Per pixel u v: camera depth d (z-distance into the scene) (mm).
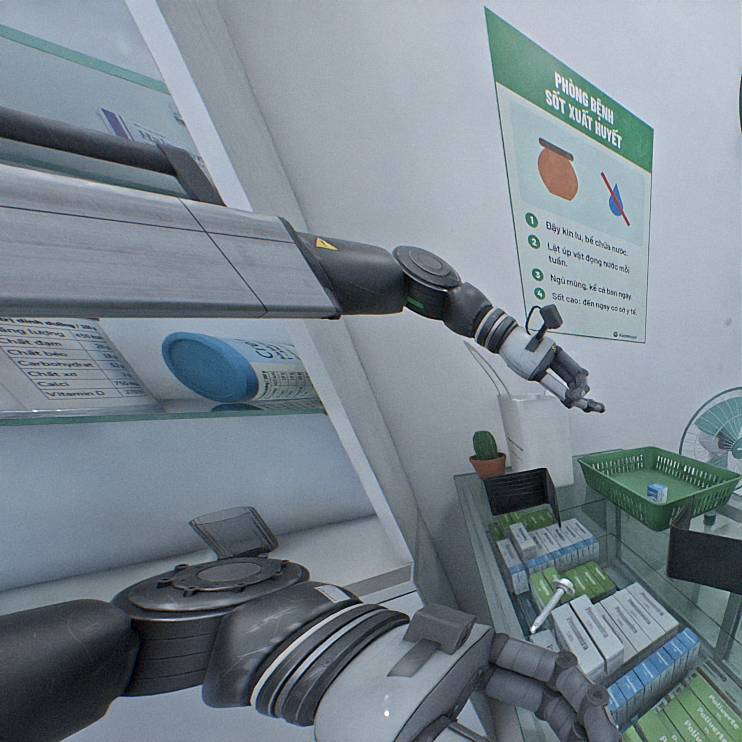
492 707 899
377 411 554
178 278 173
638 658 418
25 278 141
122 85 330
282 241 202
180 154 175
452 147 522
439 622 150
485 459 647
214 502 491
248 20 372
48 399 260
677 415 1183
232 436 476
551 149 607
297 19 391
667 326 976
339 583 429
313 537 547
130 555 459
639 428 1079
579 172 653
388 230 513
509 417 617
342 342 449
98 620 112
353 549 512
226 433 471
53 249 144
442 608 160
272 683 125
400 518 477
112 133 301
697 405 1238
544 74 557
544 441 574
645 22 624
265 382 385
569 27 556
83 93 319
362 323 537
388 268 254
